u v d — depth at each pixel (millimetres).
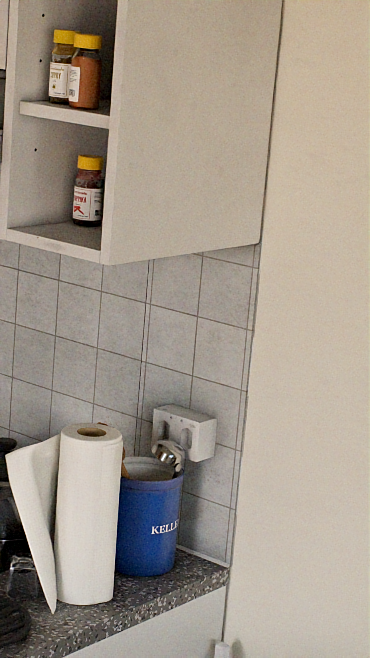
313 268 2232
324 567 2294
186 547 2458
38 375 2626
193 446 2359
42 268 2584
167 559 2351
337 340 2222
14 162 2110
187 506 2445
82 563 2198
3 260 2643
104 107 2103
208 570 2385
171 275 2400
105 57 2213
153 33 1980
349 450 2235
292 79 2211
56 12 2112
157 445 2346
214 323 2357
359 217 2169
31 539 2163
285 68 2216
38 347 2617
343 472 2247
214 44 2087
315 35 2175
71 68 2039
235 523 2391
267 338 2305
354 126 2154
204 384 2387
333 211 2196
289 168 2236
